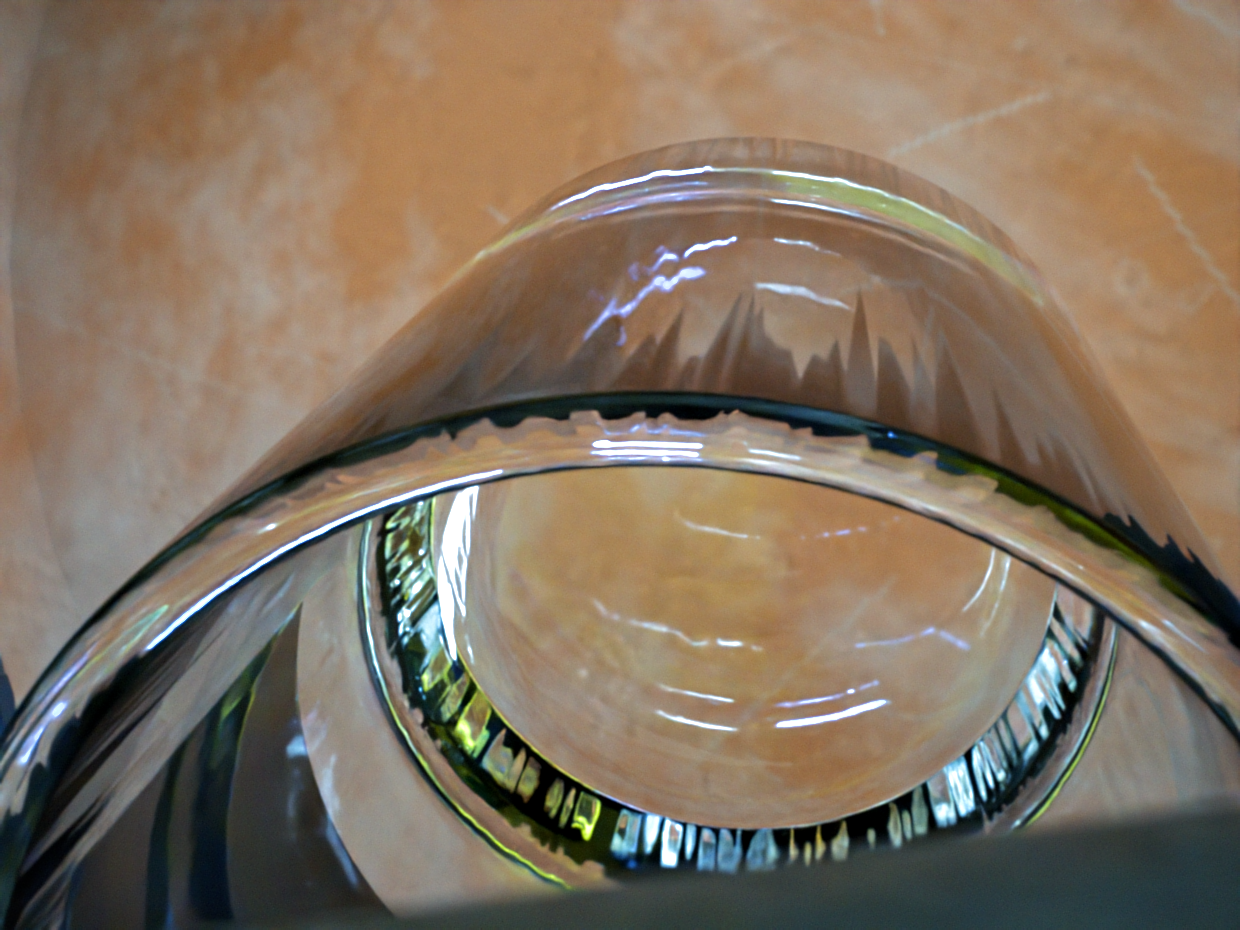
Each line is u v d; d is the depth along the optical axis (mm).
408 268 210
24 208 211
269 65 209
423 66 208
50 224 212
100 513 215
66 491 215
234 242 211
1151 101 205
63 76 210
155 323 212
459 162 209
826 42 206
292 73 209
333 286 211
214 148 210
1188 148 205
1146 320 207
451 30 207
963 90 206
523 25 207
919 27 205
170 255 211
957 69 205
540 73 207
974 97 206
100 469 214
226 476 214
